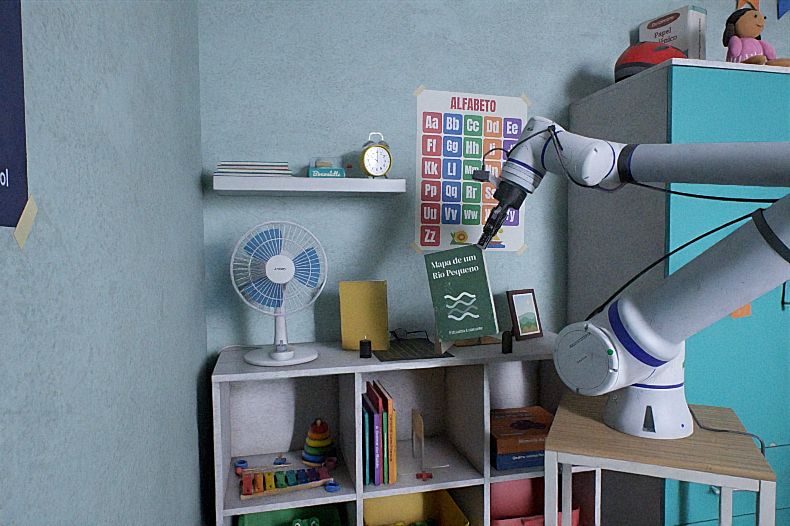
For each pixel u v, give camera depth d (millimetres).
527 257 1980
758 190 1564
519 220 1964
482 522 1597
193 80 1534
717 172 1079
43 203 476
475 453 1639
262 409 1762
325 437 1684
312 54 1761
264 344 1771
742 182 1059
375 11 1803
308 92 1764
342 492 1494
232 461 1711
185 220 1320
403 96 1840
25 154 440
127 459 736
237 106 1714
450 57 1873
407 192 1860
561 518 1682
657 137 1536
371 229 1836
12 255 415
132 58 815
